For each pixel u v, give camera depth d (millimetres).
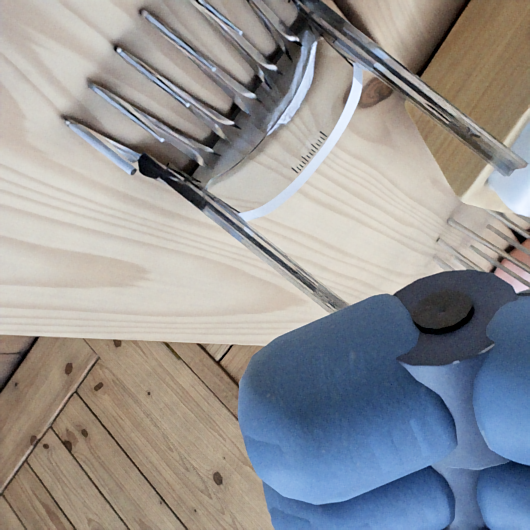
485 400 50
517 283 428
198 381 1183
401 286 324
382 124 203
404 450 54
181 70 130
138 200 145
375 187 229
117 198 140
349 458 53
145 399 1228
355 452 53
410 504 63
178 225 162
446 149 184
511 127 172
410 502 63
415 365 52
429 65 193
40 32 104
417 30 182
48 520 1302
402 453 54
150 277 168
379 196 236
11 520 1342
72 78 113
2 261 129
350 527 63
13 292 136
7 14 98
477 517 66
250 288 211
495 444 52
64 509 1288
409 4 172
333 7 151
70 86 114
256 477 1113
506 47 176
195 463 1166
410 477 63
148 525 1202
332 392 53
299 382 54
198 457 1165
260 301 222
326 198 208
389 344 54
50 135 118
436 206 286
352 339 55
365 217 239
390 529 64
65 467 1299
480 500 63
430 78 192
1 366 1358
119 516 1236
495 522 62
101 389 1284
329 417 53
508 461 56
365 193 226
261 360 58
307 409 53
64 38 107
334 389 53
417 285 60
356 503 63
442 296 56
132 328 177
